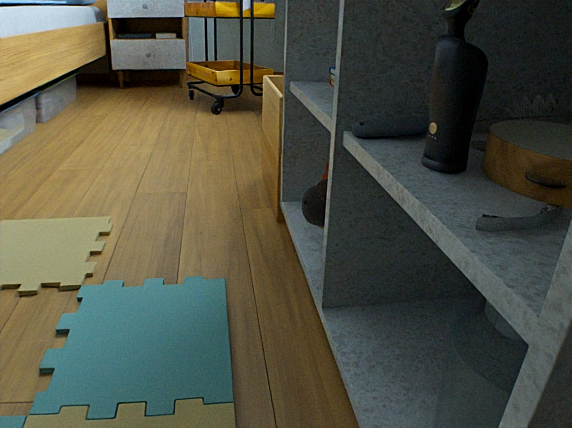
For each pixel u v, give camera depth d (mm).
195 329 698
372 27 493
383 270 636
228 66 2503
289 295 808
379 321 623
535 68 543
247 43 3081
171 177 1336
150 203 1158
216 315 732
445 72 370
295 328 725
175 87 2814
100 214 1089
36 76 1548
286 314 757
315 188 715
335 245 605
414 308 653
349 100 525
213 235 1009
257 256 931
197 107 2264
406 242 622
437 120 392
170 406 558
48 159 1465
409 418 470
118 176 1332
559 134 407
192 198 1196
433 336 596
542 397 198
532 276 249
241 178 1345
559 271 186
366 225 600
